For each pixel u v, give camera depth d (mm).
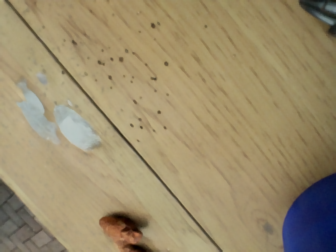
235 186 183
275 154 166
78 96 197
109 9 166
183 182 196
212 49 155
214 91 164
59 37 184
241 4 142
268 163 170
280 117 157
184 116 176
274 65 148
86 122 203
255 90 156
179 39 159
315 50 139
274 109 157
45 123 218
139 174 206
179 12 154
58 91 202
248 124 165
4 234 1935
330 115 148
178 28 157
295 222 157
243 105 161
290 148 162
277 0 136
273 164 169
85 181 227
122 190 218
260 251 197
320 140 155
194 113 173
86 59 184
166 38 161
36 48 194
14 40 197
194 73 164
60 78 197
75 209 245
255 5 140
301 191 170
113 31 170
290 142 161
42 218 266
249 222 191
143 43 167
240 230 196
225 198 190
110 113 194
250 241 196
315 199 152
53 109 210
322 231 129
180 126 180
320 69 141
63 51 187
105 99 191
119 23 167
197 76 164
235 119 166
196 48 158
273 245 191
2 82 217
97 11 169
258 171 174
